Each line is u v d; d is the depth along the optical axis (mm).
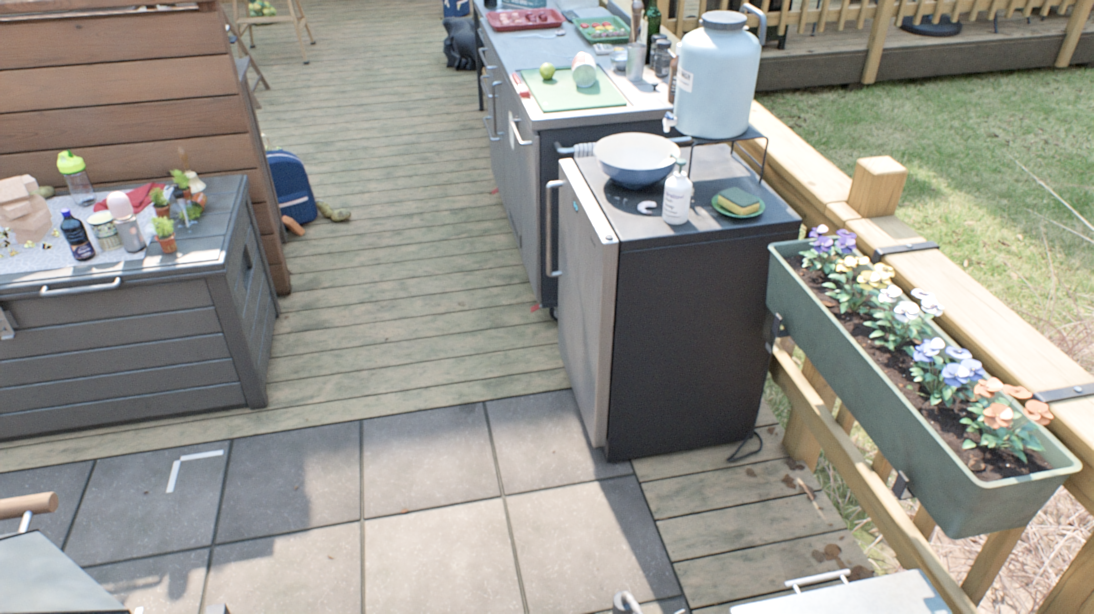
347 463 2367
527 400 2596
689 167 1998
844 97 5954
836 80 5908
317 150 4348
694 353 2124
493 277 3230
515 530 2150
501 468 2344
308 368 2748
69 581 930
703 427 2323
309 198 3580
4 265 2184
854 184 1843
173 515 2207
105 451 2420
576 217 2092
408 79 5342
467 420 2518
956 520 1255
